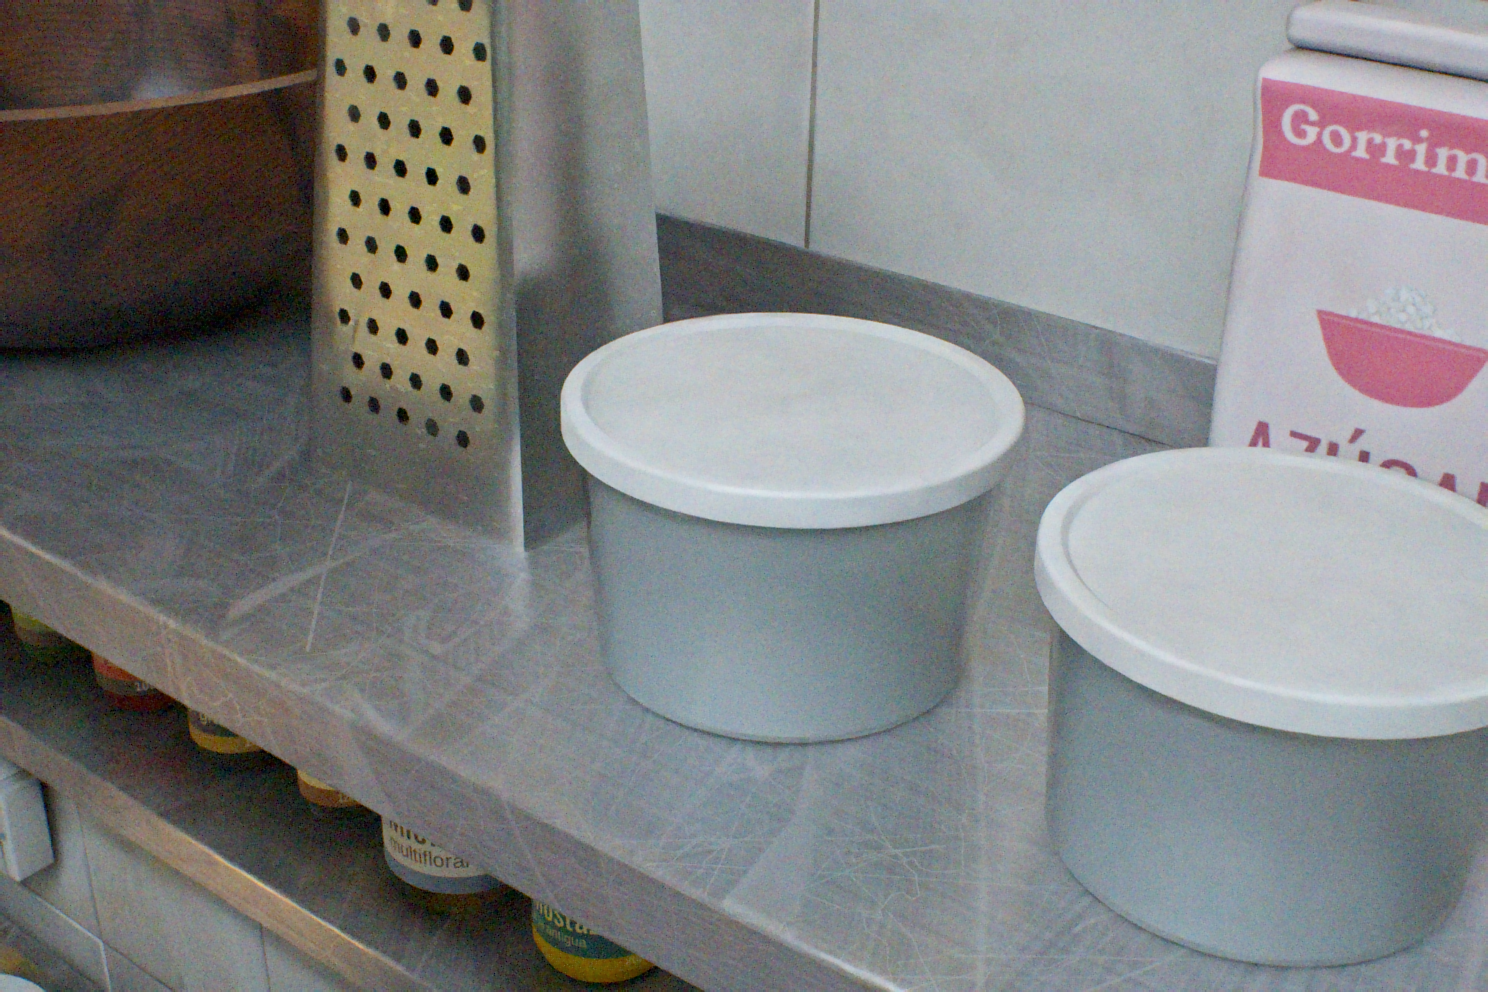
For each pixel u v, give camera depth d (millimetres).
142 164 601
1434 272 474
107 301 640
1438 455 491
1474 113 454
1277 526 422
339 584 537
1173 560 405
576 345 552
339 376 585
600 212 547
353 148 549
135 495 585
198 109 600
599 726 474
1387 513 429
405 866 859
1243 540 415
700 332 521
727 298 740
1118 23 611
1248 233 501
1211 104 600
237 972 1232
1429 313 478
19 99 812
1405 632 379
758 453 450
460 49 511
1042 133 643
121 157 596
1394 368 489
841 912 410
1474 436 483
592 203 543
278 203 646
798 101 703
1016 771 460
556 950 817
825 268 704
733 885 417
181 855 926
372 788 482
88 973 1389
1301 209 490
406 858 857
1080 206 644
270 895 883
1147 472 446
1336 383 500
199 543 557
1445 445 488
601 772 456
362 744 478
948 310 677
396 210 546
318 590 533
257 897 892
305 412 646
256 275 675
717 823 438
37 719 1003
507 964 837
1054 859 428
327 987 1162
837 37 681
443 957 840
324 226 568
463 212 529
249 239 648
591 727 474
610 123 541
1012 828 439
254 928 1195
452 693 486
